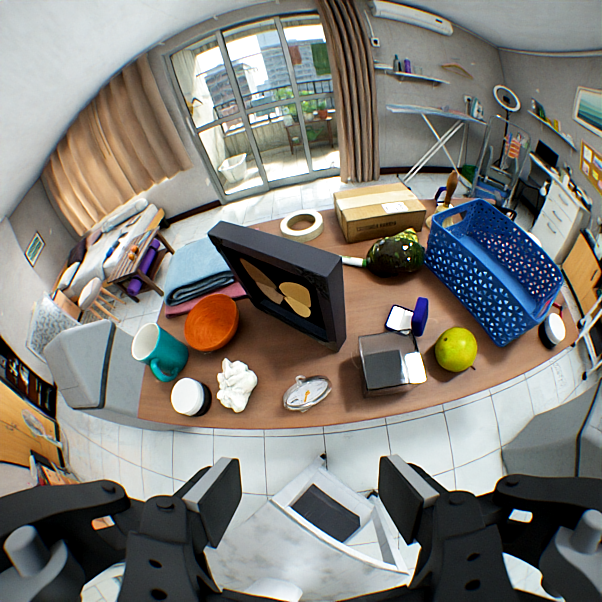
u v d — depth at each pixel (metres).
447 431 0.796
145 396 0.363
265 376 0.357
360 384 0.325
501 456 0.633
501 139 1.433
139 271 1.332
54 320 0.842
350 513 0.520
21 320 0.696
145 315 1.523
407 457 0.777
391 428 0.866
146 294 1.667
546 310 0.207
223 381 0.316
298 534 0.220
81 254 1.735
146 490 0.761
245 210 2.072
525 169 0.974
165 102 1.111
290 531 0.224
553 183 0.746
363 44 0.787
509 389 0.805
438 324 0.353
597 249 0.425
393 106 1.237
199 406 0.311
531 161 1.104
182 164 1.628
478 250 0.419
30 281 0.930
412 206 0.438
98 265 1.417
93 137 0.908
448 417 0.830
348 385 0.327
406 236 0.384
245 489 0.792
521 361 0.277
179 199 2.087
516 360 0.281
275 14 0.463
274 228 0.578
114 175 1.466
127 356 0.708
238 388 0.312
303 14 0.522
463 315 0.352
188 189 2.009
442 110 1.178
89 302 1.218
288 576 0.159
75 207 1.472
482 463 0.654
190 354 0.404
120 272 1.315
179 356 0.370
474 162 1.825
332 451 0.856
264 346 0.388
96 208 1.696
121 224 1.930
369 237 0.484
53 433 0.759
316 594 0.116
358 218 0.437
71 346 0.423
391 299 0.398
